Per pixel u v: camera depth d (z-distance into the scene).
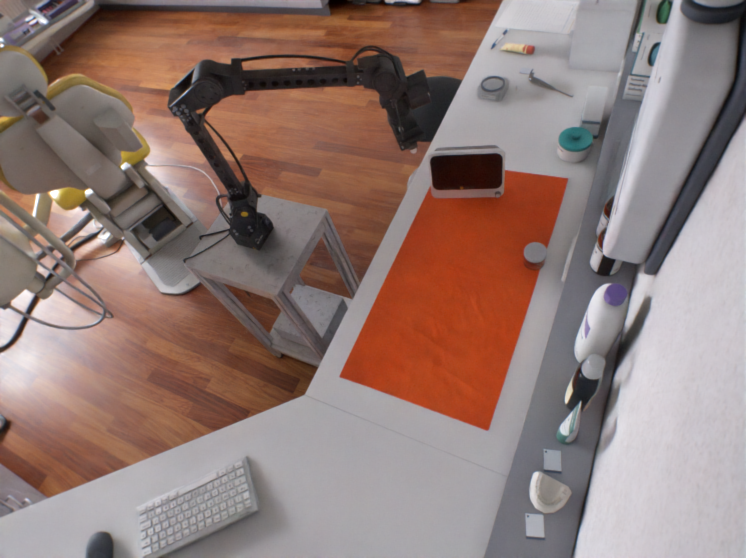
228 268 1.450
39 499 1.849
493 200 1.351
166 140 3.197
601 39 1.447
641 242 0.732
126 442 2.079
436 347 1.154
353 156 2.724
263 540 1.007
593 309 0.799
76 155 1.680
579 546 0.755
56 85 1.502
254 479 1.080
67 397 2.270
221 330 2.285
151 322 2.402
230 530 1.032
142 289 2.532
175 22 4.100
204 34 3.868
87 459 2.074
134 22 4.284
